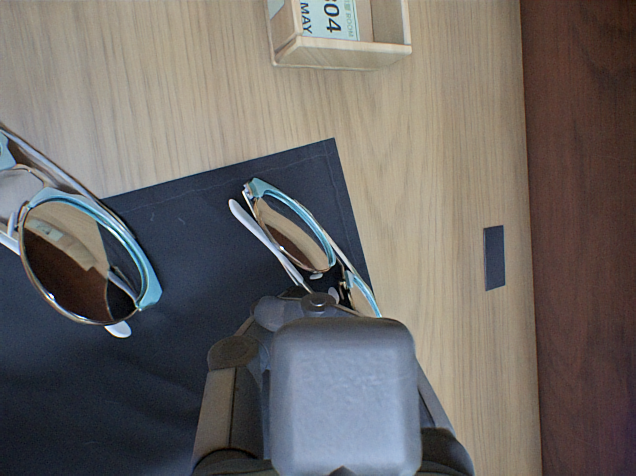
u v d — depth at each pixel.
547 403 0.366
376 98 0.256
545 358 0.360
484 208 0.317
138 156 0.187
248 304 0.219
